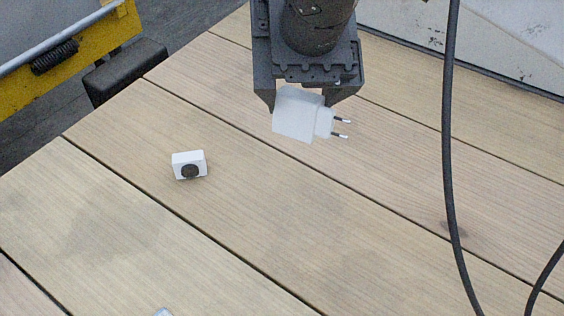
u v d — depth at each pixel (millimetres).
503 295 610
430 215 695
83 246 680
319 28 375
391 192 725
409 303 606
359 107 856
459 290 616
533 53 831
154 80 928
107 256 668
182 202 726
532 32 268
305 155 782
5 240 692
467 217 691
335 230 683
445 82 255
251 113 855
